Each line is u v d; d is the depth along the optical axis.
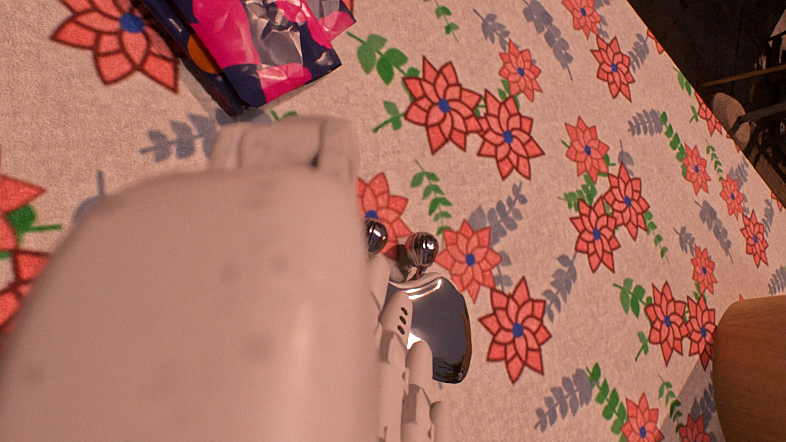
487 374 0.271
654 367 0.359
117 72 0.197
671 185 0.425
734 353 0.392
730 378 0.387
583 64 0.386
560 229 0.331
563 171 0.345
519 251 0.305
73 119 0.185
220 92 0.211
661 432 0.348
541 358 0.297
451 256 0.274
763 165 2.584
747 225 0.494
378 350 0.134
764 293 0.485
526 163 0.325
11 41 0.179
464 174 0.292
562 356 0.307
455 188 0.285
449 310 0.233
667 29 2.270
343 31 0.263
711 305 0.423
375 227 0.224
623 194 0.381
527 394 0.285
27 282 0.168
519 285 0.299
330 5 0.257
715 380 0.397
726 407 0.387
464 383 0.261
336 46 0.259
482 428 0.262
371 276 0.144
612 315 0.344
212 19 0.203
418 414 0.133
